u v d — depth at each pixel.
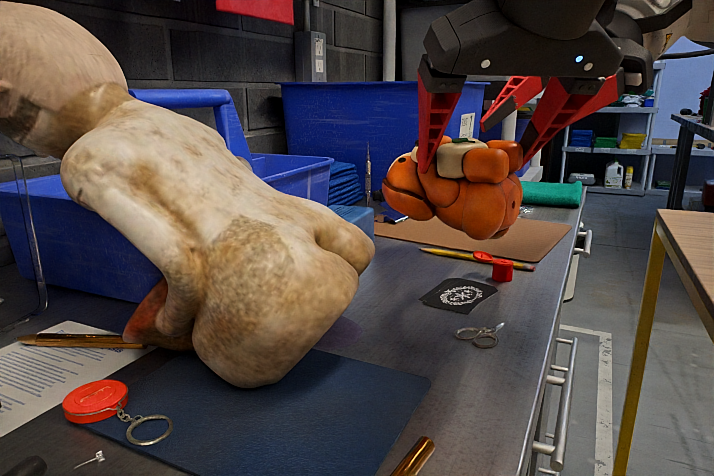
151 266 0.520
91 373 0.415
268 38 1.128
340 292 0.339
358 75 1.548
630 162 6.015
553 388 1.970
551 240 0.769
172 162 0.355
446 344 0.462
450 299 0.558
